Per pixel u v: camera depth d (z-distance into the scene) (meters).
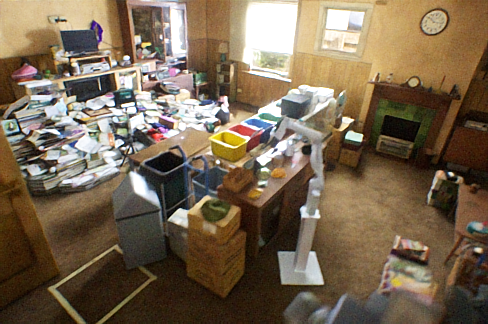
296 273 2.711
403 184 4.209
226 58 6.907
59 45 4.245
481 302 1.919
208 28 6.902
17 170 2.042
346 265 2.840
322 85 5.792
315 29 5.478
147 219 2.485
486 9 3.798
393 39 4.508
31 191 3.528
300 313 0.956
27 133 3.746
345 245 3.078
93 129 4.390
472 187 3.260
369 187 4.094
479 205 3.082
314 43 5.587
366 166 4.628
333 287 2.609
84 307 2.316
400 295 0.725
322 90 5.186
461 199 3.163
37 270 2.397
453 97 4.162
